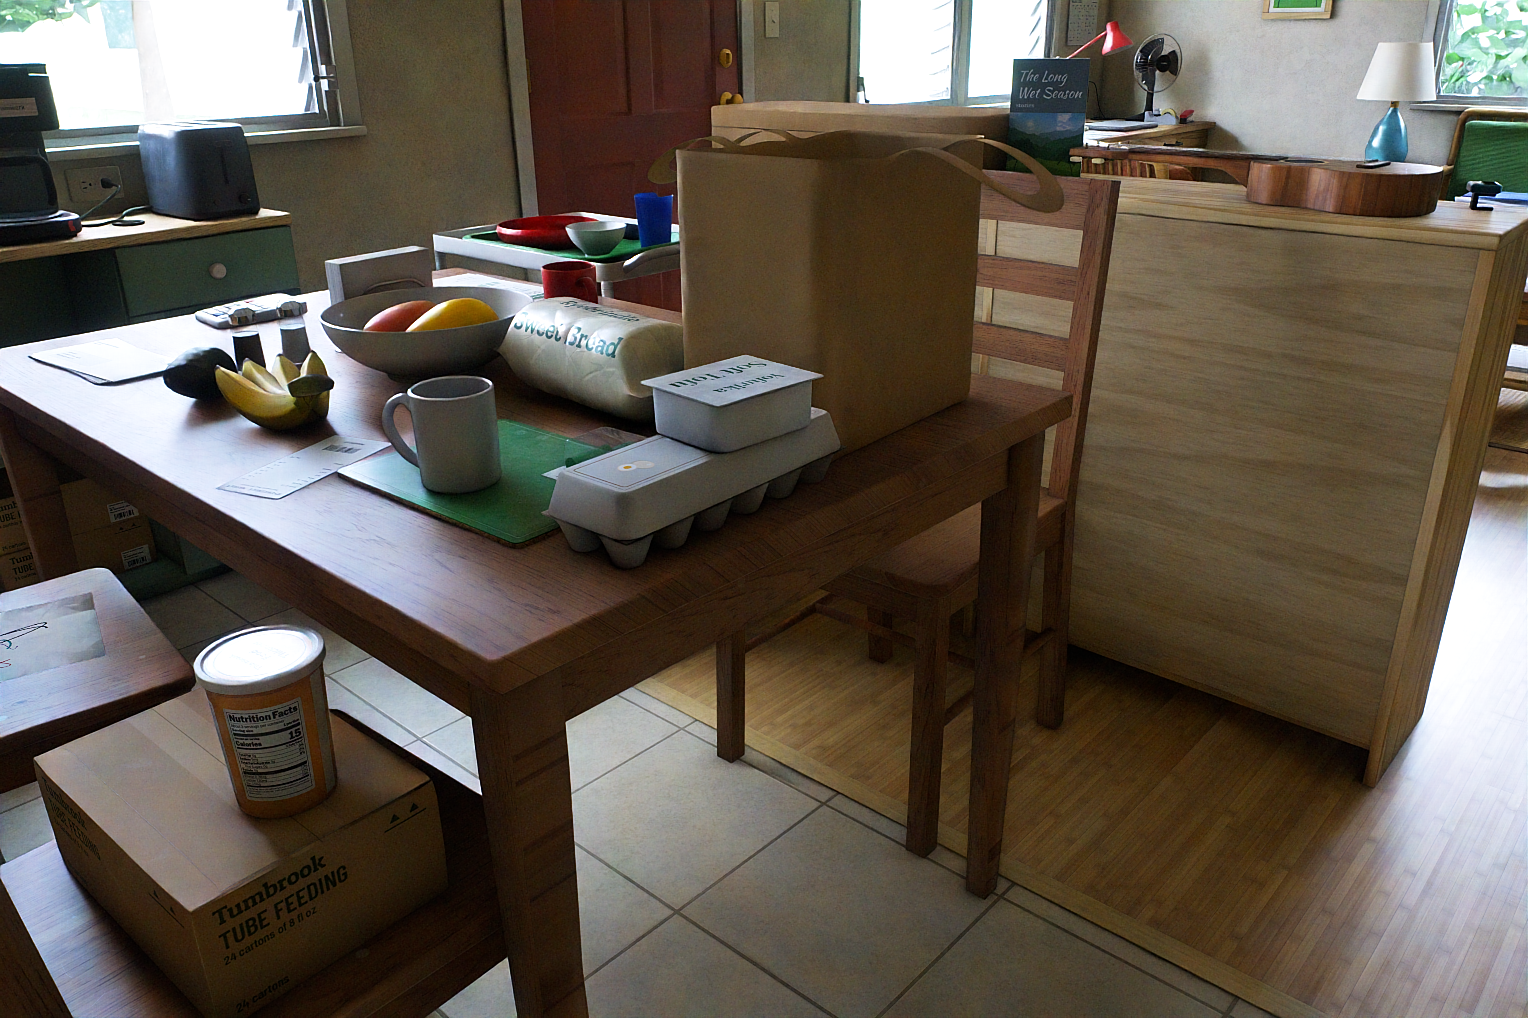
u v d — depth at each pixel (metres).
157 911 0.883
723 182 1.123
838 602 2.517
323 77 2.845
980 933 1.589
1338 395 1.738
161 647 1.436
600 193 3.635
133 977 0.928
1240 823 1.800
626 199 3.721
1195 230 1.811
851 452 1.202
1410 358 1.655
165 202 2.511
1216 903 1.636
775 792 1.891
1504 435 3.469
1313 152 5.266
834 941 1.579
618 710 2.126
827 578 1.163
